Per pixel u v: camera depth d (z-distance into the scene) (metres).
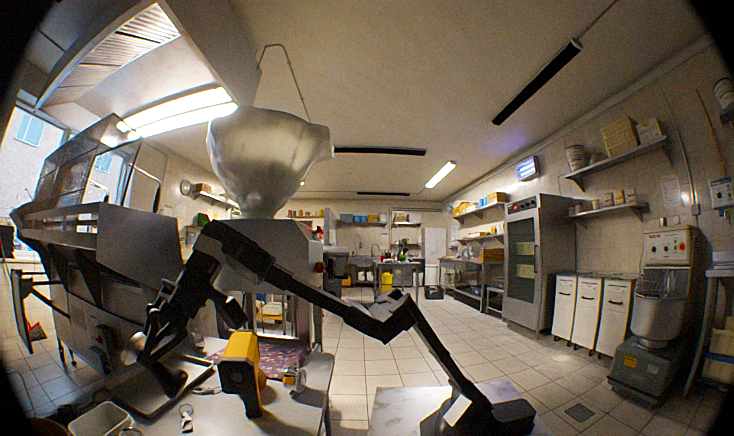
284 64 1.638
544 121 2.237
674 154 0.724
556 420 0.786
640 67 0.752
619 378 0.741
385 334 0.316
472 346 2.207
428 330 0.367
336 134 3.103
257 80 1.405
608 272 1.537
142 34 0.497
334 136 3.163
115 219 0.352
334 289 4.310
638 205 1.120
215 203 4.402
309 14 1.129
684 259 0.532
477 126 2.684
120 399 0.194
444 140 3.195
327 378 0.548
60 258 0.515
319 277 1.046
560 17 0.800
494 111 2.278
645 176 1.115
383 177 5.118
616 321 1.123
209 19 0.661
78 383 0.439
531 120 2.292
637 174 1.213
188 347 0.567
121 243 0.375
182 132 2.445
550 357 1.587
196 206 3.827
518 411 0.372
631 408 0.514
